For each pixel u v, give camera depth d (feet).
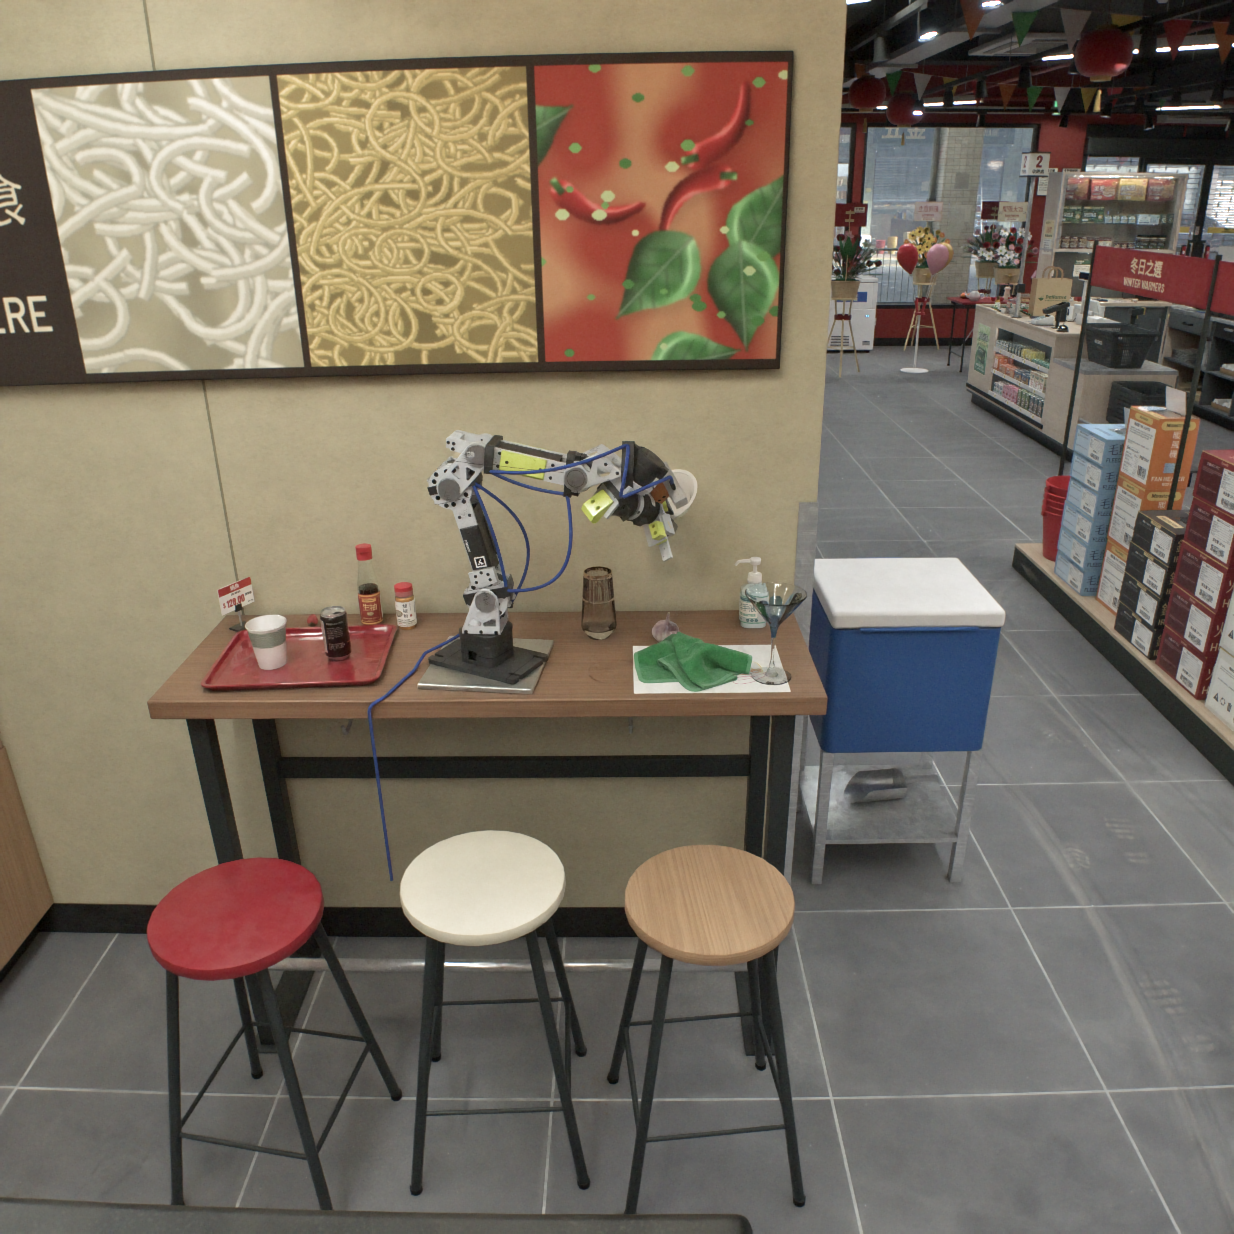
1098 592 14.132
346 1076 7.180
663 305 6.321
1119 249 13.758
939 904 8.827
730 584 7.200
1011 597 15.414
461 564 7.167
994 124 37.068
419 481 6.919
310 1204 6.224
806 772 9.972
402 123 5.904
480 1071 7.216
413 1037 7.522
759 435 6.754
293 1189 6.323
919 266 38.010
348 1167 6.477
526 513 7.004
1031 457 23.401
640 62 5.753
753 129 5.892
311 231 6.162
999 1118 6.727
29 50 5.828
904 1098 6.913
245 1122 6.804
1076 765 10.898
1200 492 11.203
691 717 7.651
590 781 7.900
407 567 7.182
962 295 34.412
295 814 8.075
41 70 5.874
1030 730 11.629
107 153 5.980
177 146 5.963
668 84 5.799
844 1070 7.159
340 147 5.961
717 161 5.969
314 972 8.174
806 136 5.992
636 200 6.067
